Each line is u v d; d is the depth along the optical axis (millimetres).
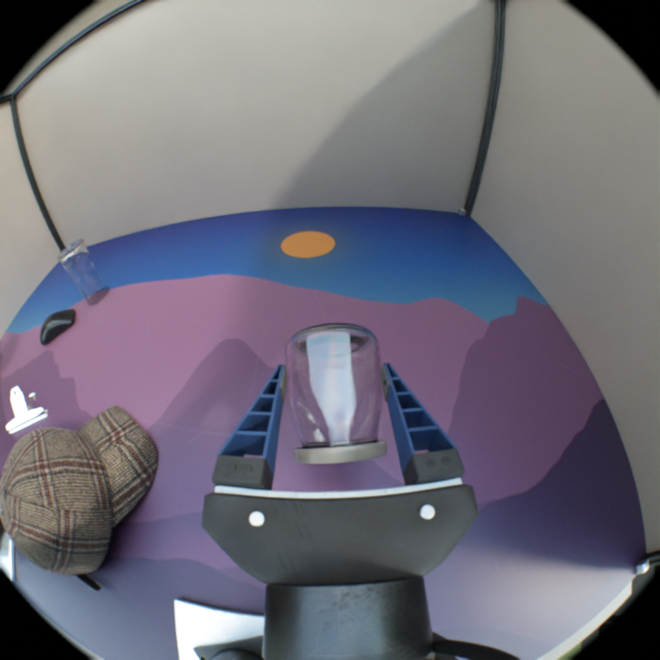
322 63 387
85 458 172
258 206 670
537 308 415
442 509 76
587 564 119
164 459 242
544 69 219
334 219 628
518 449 246
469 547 180
